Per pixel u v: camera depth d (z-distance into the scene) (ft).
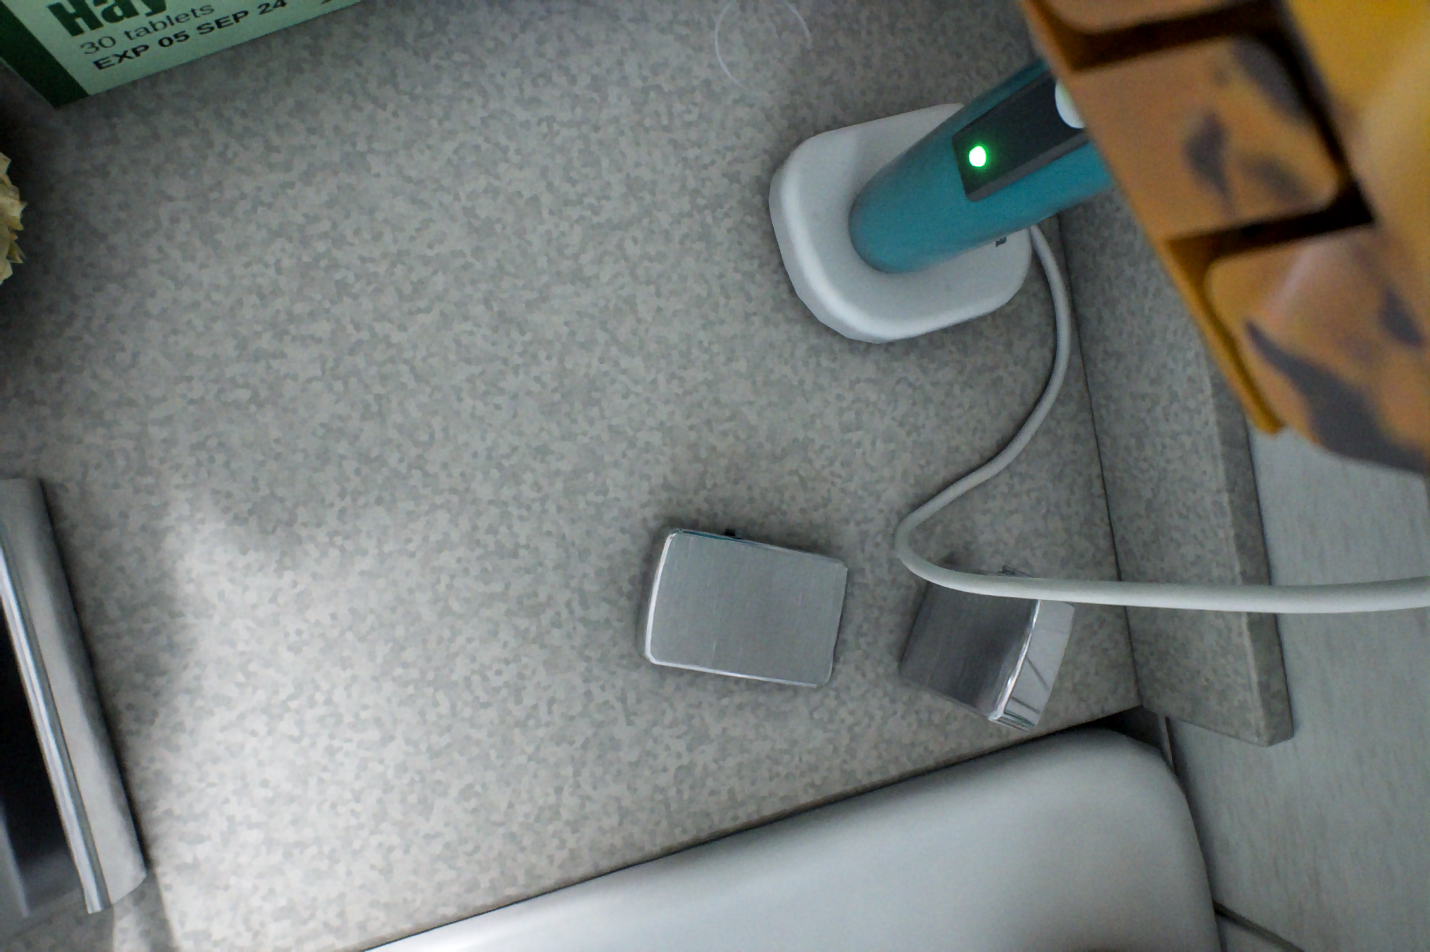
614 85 0.873
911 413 0.955
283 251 0.800
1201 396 0.859
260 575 0.798
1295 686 0.878
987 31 0.973
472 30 0.839
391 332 0.824
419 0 0.827
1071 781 0.970
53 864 0.729
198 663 0.786
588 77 0.867
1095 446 1.012
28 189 0.751
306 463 0.807
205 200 0.784
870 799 0.934
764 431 0.914
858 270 0.868
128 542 0.772
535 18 0.854
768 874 0.885
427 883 0.836
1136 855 1.010
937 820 0.931
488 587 0.847
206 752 0.788
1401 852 0.807
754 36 0.908
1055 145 0.565
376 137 0.819
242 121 0.791
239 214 0.791
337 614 0.814
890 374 0.949
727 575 0.862
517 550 0.854
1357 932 0.868
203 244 0.784
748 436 0.910
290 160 0.801
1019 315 0.986
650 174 0.883
